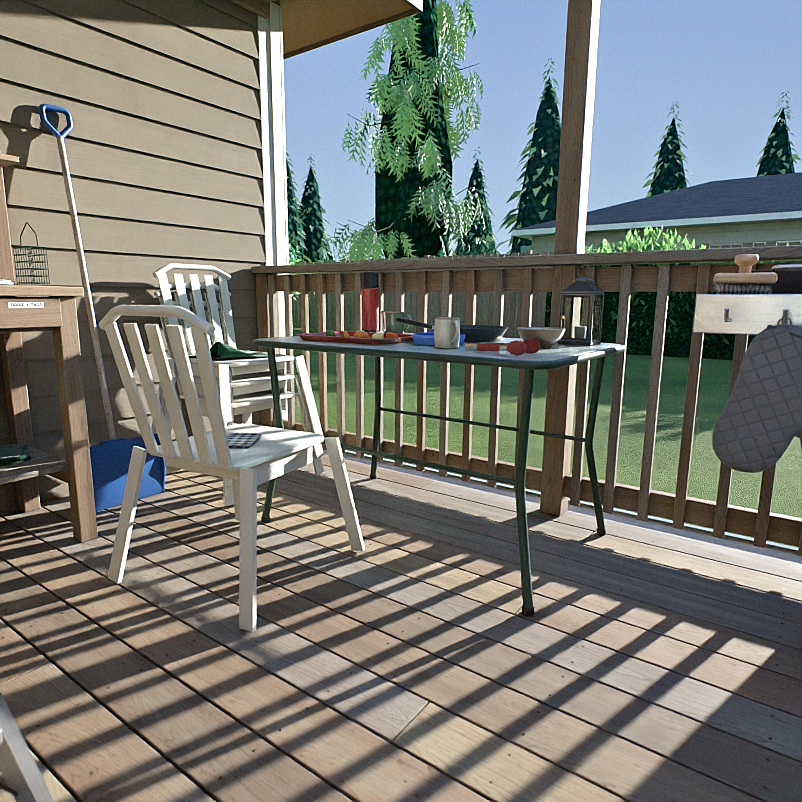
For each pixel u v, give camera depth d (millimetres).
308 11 3266
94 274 2471
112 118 2463
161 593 1678
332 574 1801
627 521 2324
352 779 1036
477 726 1175
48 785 1018
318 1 3155
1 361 2208
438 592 1696
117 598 1649
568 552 1969
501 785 1025
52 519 2224
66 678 1303
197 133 2800
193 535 2086
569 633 1494
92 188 2429
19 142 2192
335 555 1933
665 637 1478
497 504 2423
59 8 2246
